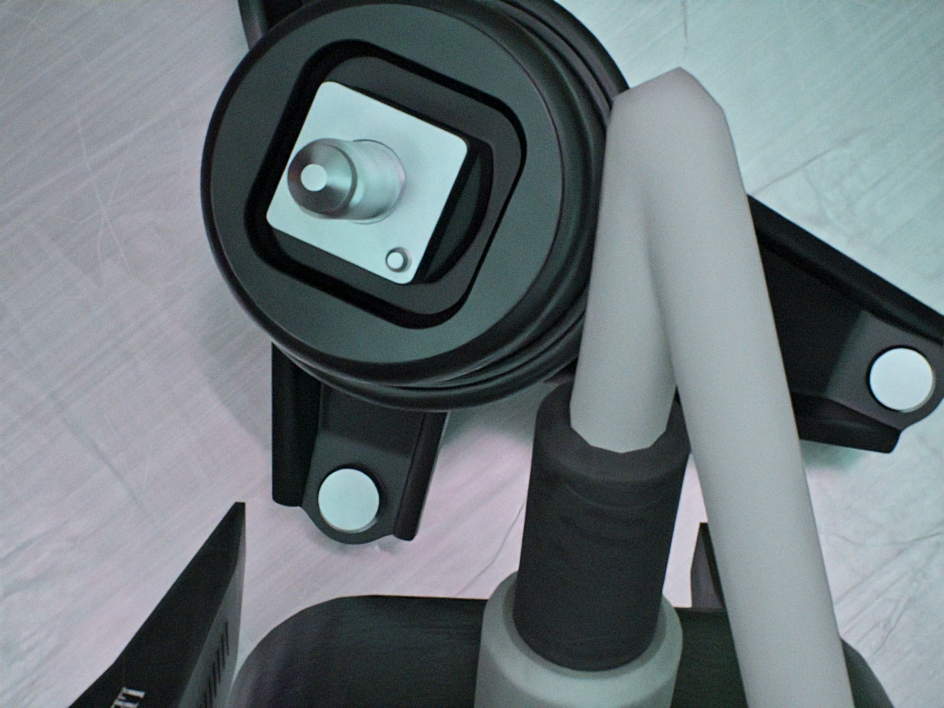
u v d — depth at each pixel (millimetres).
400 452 347
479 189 274
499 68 274
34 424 368
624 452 92
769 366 83
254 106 280
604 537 95
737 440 83
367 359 280
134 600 364
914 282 377
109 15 379
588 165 278
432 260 275
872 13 385
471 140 269
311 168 239
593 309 87
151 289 372
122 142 376
